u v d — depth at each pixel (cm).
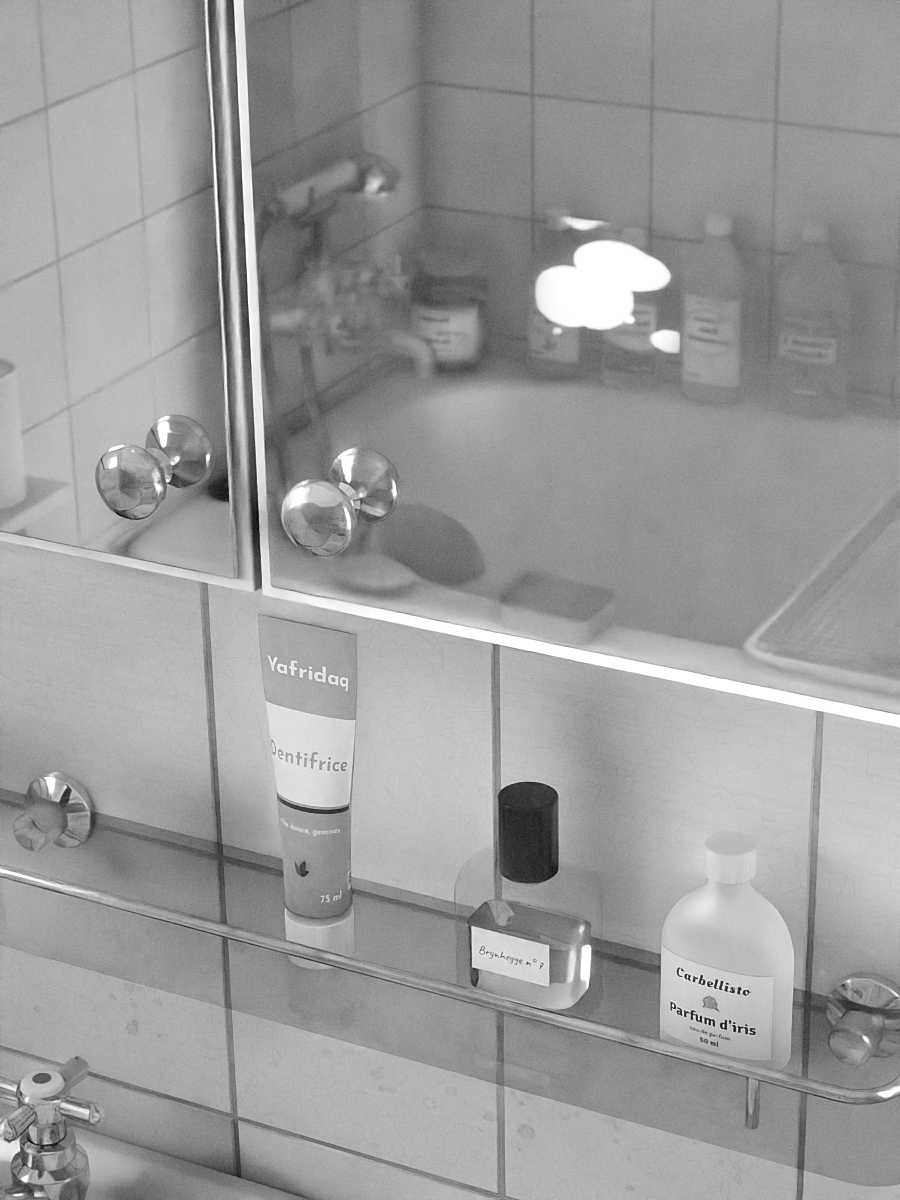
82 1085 146.4
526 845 116.5
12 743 139.5
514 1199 135.6
